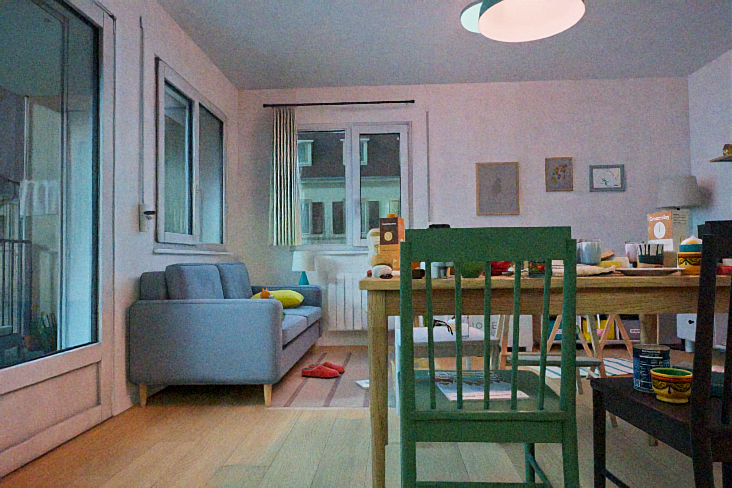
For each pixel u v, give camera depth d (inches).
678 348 166.18
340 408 105.92
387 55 160.02
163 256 126.67
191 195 145.68
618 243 181.49
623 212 181.78
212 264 136.55
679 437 42.21
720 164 164.91
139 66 116.01
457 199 184.85
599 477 55.00
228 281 143.51
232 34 143.79
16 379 75.95
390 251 69.12
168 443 86.73
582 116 183.68
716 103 166.46
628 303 56.06
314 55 159.25
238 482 70.99
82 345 93.75
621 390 51.13
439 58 162.97
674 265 67.63
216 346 105.93
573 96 184.08
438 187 185.35
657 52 160.56
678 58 165.66
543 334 44.11
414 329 98.04
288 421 97.78
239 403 110.71
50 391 84.86
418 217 185.32
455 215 184.69
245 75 175.50
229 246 177.86
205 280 125.04
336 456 79.95
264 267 187.48
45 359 82.33
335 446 84.26
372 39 148.29
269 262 187.45
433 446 83.66
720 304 55.57
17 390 77.45
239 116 189.92
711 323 39.00
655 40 151.62
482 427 45.05
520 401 47.69
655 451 80.21
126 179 109.58
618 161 182.49
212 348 105.96
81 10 93.46
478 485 51.65
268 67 168.56
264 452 82.04
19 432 77.73
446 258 43.60
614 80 183.56
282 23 137.56
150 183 120.44
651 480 69.84
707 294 38.85
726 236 38.71
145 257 117.46
